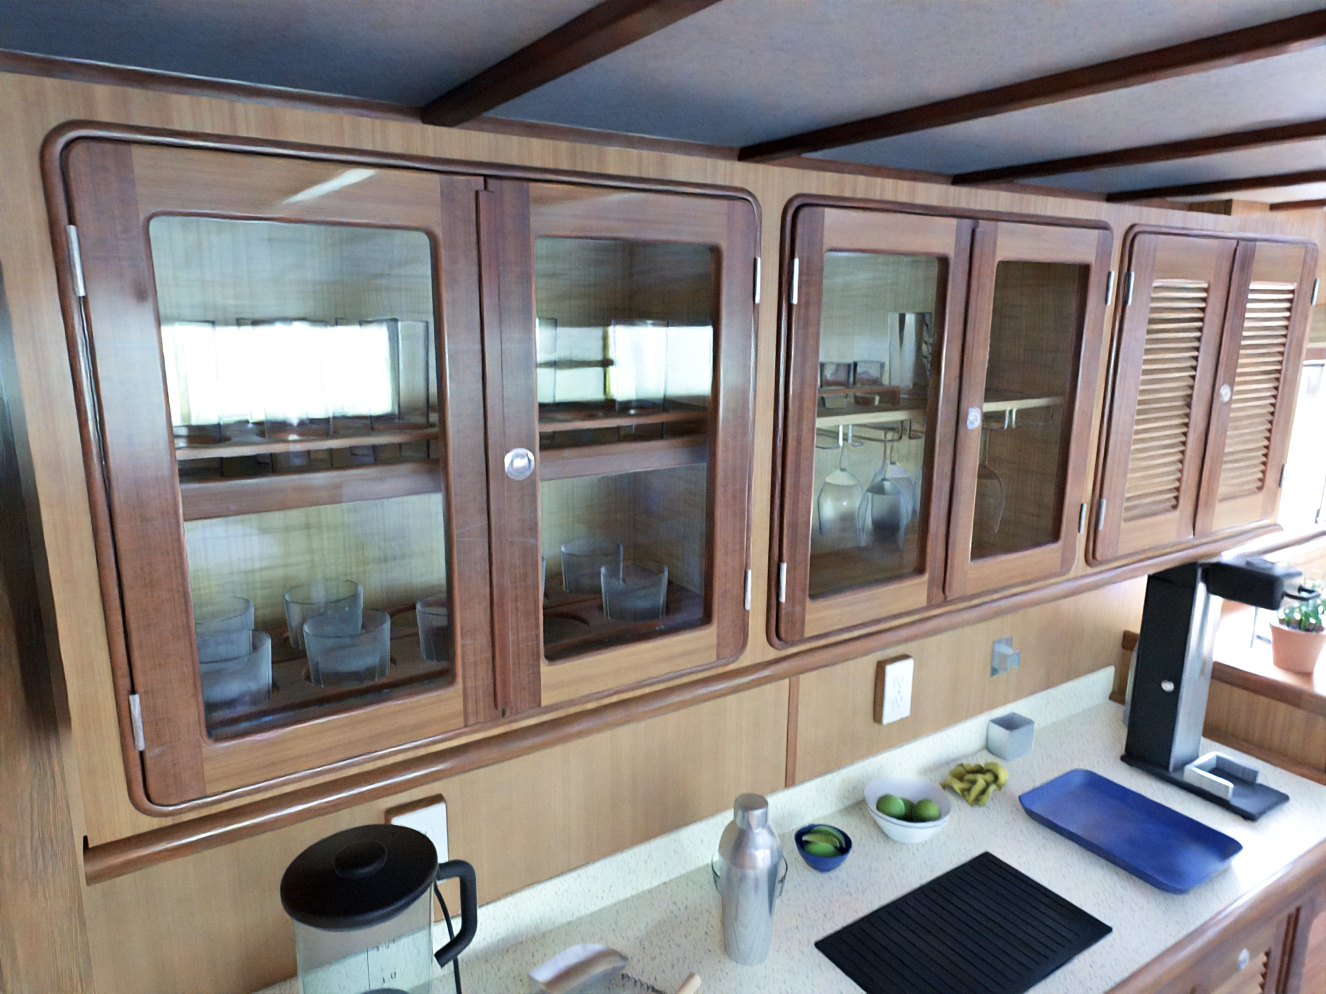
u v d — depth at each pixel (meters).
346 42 0.735
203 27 0.702
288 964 1.094
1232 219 1.427
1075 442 1.288
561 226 0.787
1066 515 1.311
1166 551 1.516
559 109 0.980
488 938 1.238
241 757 0.722
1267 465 1.637
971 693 1.778
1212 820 1.589
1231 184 1.508
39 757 0.730
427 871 0.855
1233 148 1.105
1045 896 1.366
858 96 0.907
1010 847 1.500
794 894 1.375
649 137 1.133
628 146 1.125
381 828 0.923
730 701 1.419
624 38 0.652
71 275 0.605
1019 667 1.855
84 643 0.655
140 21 0.690
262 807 0.741
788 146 1.128
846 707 1.577
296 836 1.068
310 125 0.672
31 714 0.713
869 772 1.633
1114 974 1.223
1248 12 0.648
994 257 1.114
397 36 0.716
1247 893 1.370
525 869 1.261
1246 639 2.060
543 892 1.275
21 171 0.585
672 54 0.758
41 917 0.636
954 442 1.140
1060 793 1.658
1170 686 1.669
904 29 0.685
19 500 0.820
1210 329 1.434
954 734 1.757
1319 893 1.519
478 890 1.224
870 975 1.199
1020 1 0.622
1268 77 0.832
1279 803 1.617
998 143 1.170
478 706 0.832
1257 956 1.414
